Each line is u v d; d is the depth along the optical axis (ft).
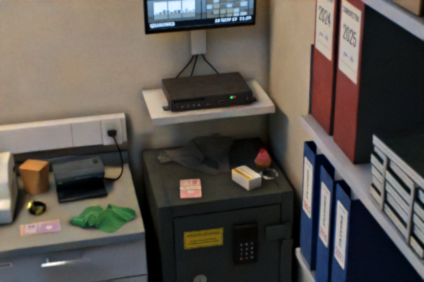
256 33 9.957
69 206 9.300
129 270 8.997
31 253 8.537
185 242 9.188
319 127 5.429
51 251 8.581
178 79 9.776
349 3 4.630
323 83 5.275
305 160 5.654
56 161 10.091
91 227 8.839
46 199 9.474
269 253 9.531
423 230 3.837
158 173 9.688
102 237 8.646
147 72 9.871
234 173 9.392
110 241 8.689
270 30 9.906
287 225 9.313
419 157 3.999
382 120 4.773
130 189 9.656
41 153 10.052
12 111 9.713
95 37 9.521
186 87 9.507
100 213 8.883
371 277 5.144
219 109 9.299
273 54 9.895
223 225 9.199
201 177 9.558
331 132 5.274
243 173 9.312
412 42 4.575
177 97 9.207
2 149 9.736
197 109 9.317
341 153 5.038
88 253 8.773
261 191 9.188
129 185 9.754
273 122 10.289
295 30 8.834
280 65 9.628
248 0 9.385
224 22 9.483
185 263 9.325
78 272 8.858
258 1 9.770
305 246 5.918
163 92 9.869
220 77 9.804
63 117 9.896
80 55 9.581
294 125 9.319
